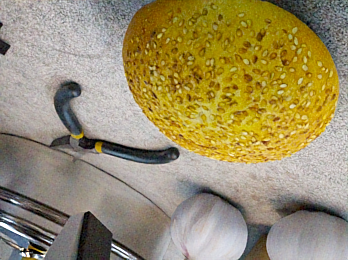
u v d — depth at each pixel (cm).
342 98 17.9
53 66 25.9
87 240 14.6
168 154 28.5
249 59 13.9
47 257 14.4
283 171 25.5
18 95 32.1
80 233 14.7
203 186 32.9
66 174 38.8
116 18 19.4
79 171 39.1
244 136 15.3
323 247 25.5
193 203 31.9
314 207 28.0
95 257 14.6
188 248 31.9
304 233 26.2
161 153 29.5
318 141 21.3
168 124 16.8
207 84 14.4
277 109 14.5
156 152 30.3
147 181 37.3
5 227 37.6
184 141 17.7
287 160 24.2
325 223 26.4
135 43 16.0
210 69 14.1
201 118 15.3
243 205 32.9
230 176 29.2
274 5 14.3
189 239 31.5
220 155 17.1
